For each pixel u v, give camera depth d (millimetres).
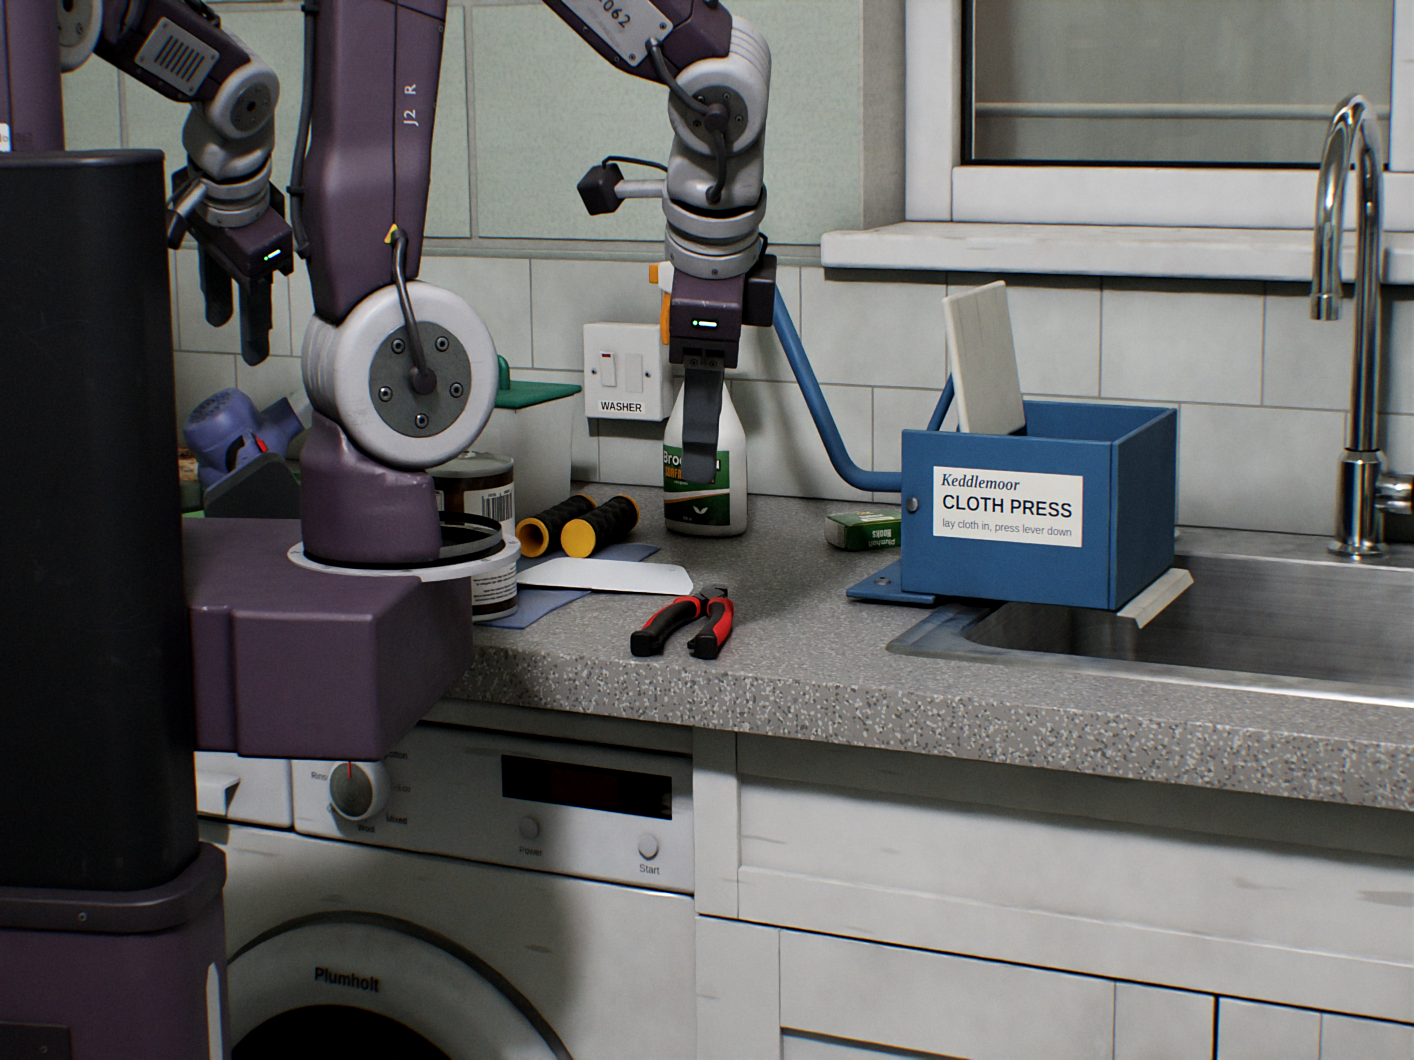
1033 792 1642
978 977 1683
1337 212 1796
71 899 1272
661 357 2323
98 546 1249
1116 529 1784
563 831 1845
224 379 2592
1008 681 1648
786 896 1740
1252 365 2103
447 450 1430
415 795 1900
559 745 1836
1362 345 1984
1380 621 1974
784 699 1669
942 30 2303
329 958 1914
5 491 1252
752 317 1600
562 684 1746
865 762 1694
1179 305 2123
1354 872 1561
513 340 2426
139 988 1276
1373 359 1985
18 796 1282
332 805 1938
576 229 2382
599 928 1850
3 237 1227
